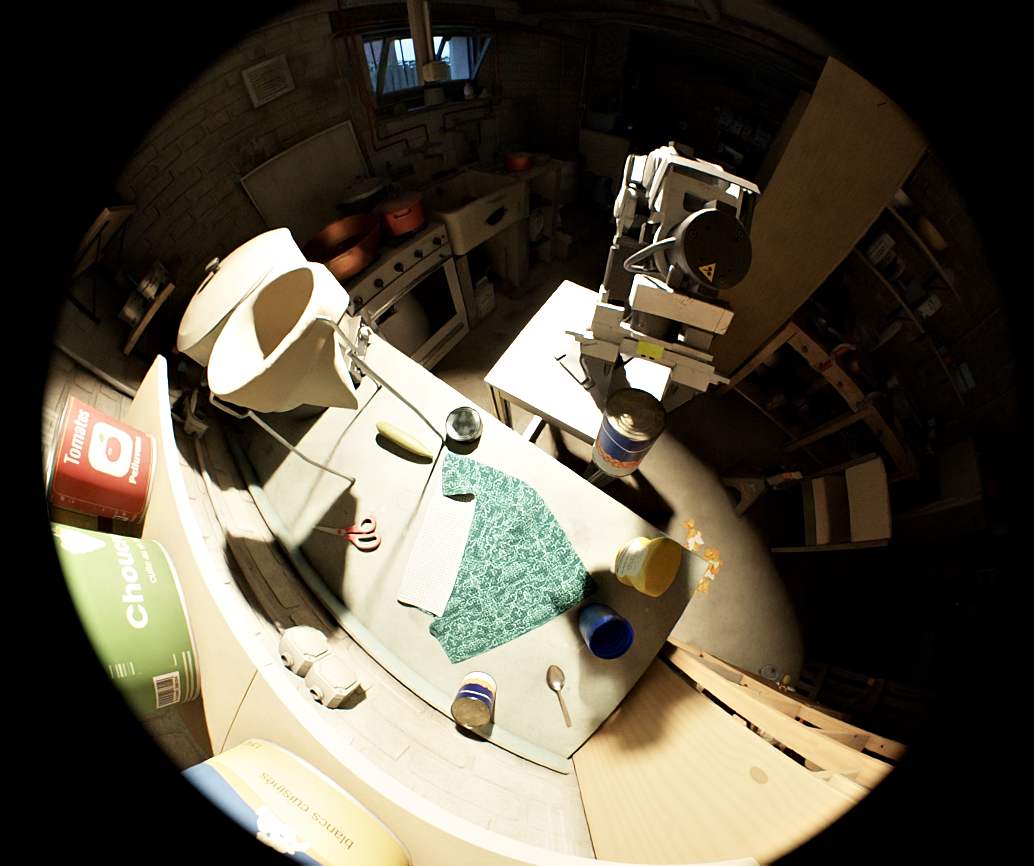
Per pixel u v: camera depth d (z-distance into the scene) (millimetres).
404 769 184
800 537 1324
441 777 200
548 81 1075
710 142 1959
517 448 616
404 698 346
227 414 608
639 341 264
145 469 90
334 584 481
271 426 616
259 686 69
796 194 492
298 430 615
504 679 430
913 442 672
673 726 270
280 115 328
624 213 357
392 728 257
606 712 397
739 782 96
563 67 1000
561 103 1348
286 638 244
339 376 345
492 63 737
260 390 199
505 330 1834
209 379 186
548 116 1401
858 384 815
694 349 253
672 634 1156
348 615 443
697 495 1449
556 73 1032
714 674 433
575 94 1327
